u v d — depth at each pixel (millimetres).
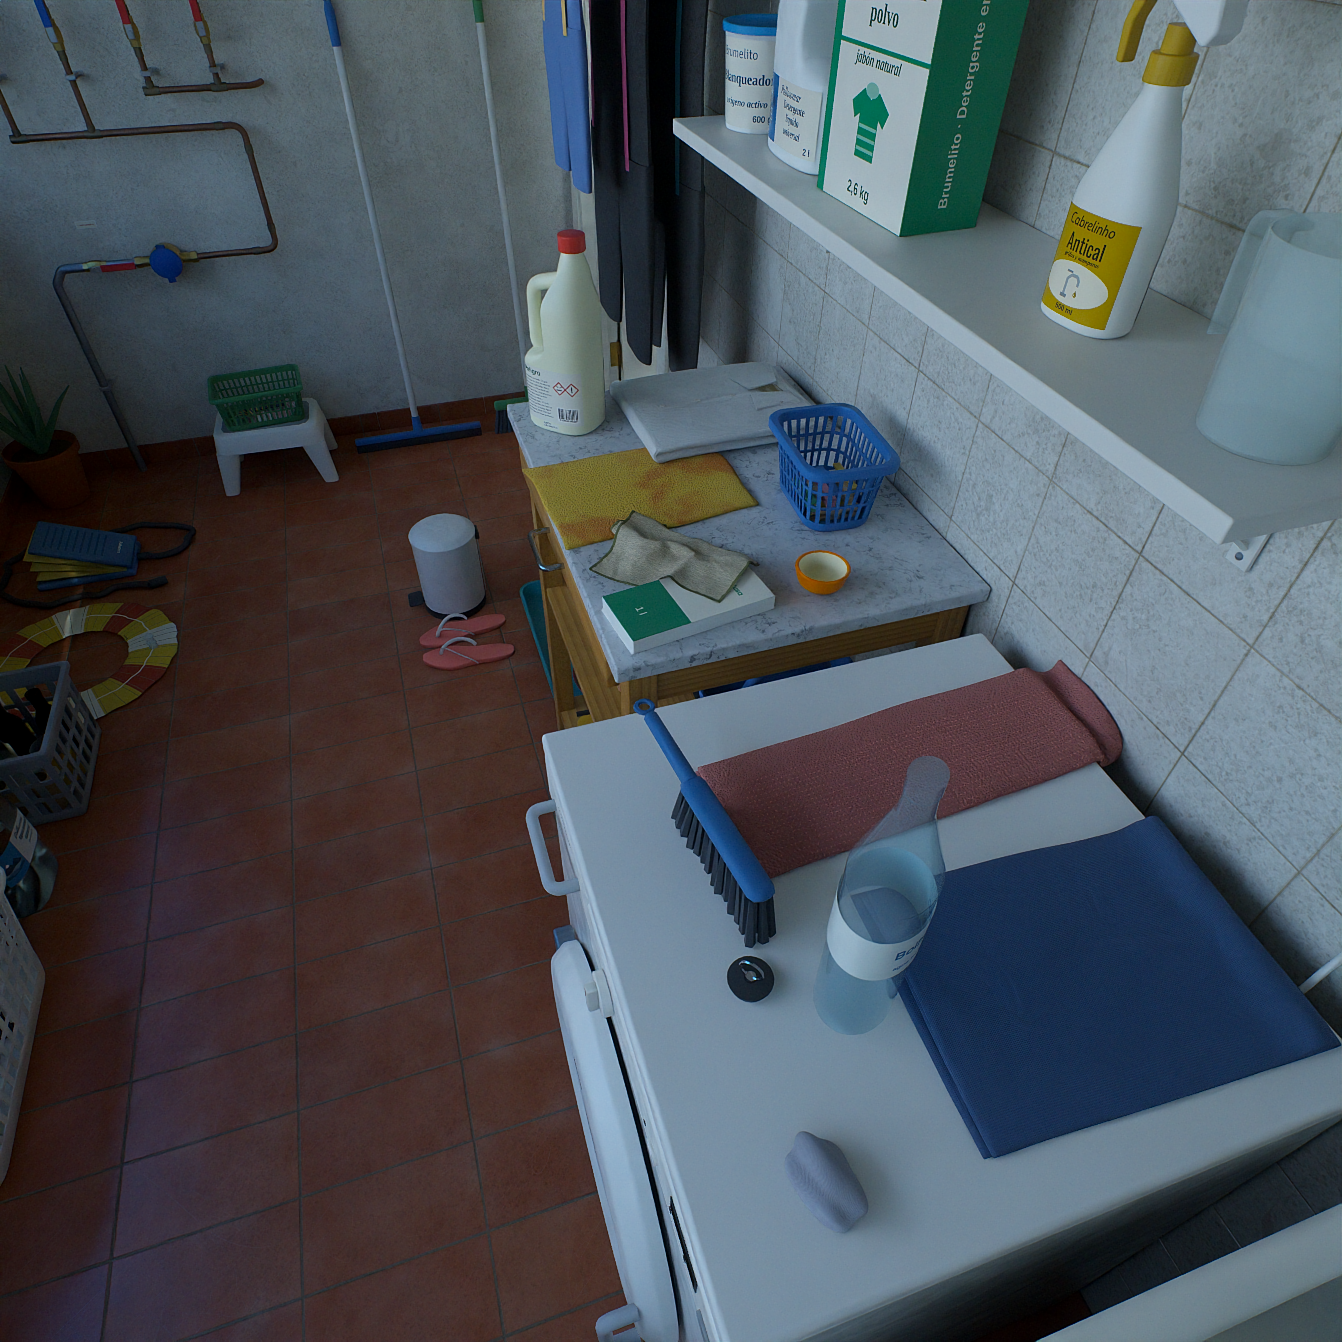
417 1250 1347
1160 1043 729
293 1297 1304
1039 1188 656
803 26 1003
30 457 2711
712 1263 620
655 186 1617
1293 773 782
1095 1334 569
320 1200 1396
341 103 2509
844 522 1223
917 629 1201
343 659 2306
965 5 784
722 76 1601
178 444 2996
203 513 2795
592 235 2853
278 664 2291
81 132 2335
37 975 1623
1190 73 620
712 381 1504
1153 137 640
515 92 2623
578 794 922
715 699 1024
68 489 2771
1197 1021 743
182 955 1698
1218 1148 676
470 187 2756
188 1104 1500
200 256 2608
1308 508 556
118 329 2716
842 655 1188
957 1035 731
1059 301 740
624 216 1551
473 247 2877
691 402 1438
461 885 1814
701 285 1589
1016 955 786
